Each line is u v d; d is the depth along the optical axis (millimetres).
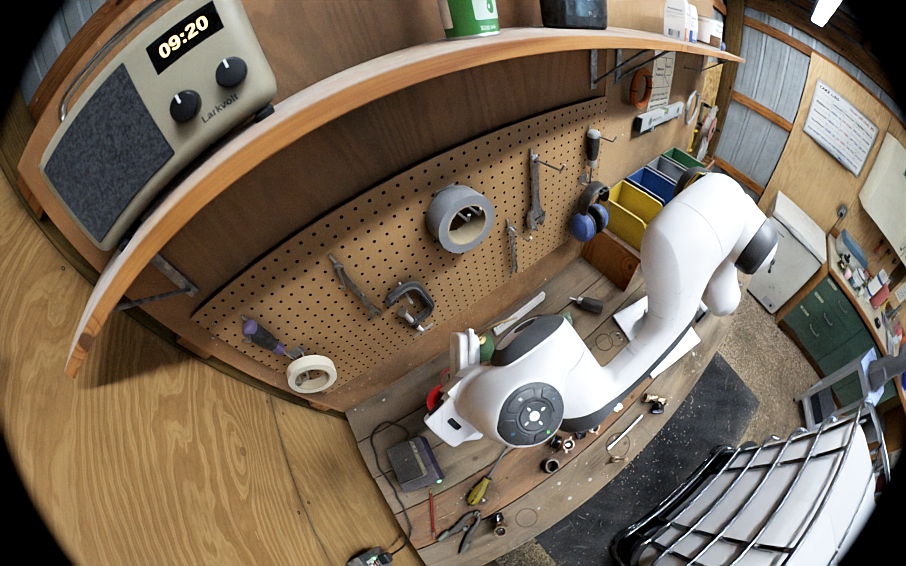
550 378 247
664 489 970
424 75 160
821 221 750
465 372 365
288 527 317
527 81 408
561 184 629
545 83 428
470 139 443
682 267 236
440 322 741
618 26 381
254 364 489
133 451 135
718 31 330
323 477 554
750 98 1002
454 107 385
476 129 434
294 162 313
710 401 1179
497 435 232
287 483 420
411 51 218
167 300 288
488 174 490
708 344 698
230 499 254
